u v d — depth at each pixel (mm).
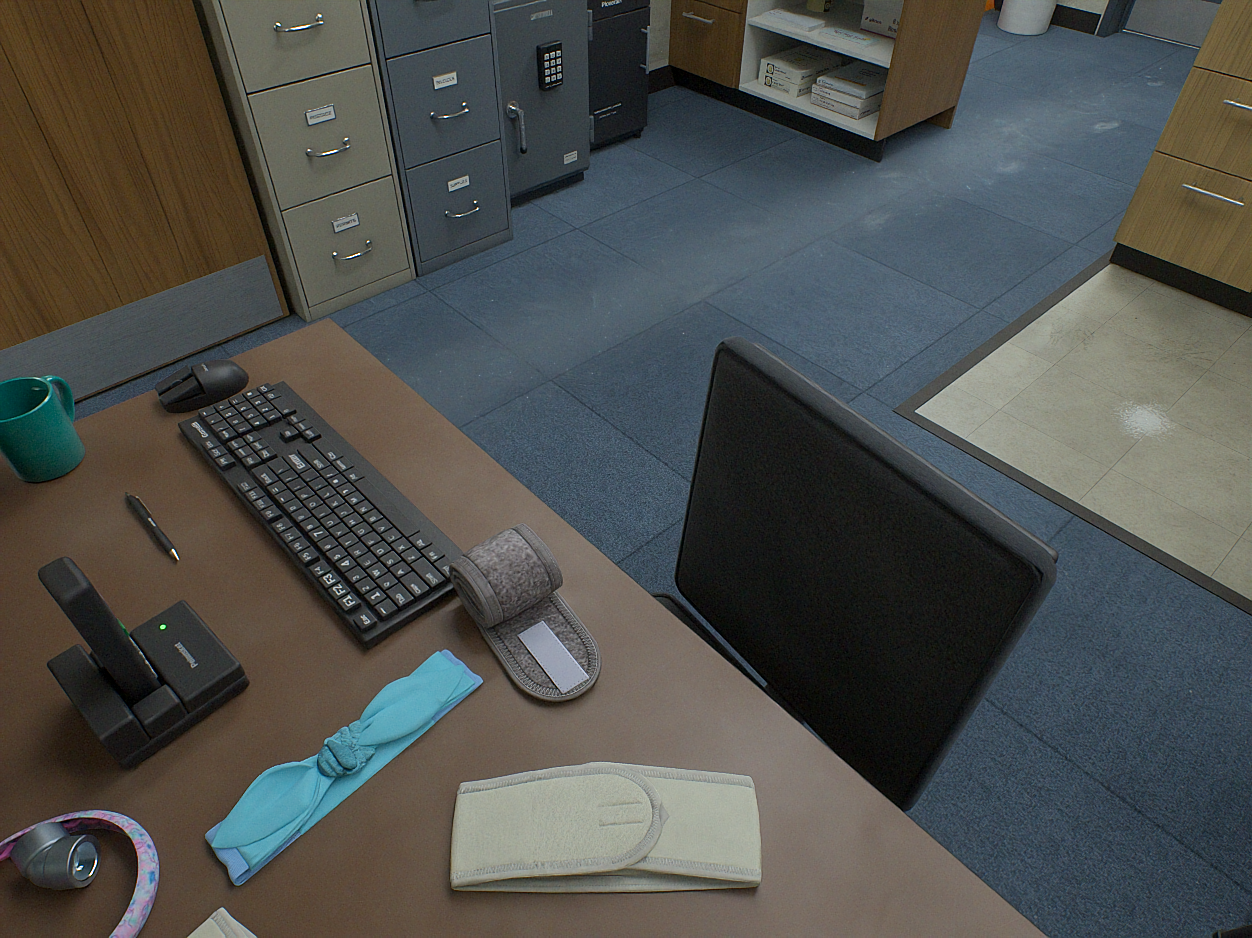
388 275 2622
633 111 3396
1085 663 1686
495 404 2251
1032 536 756
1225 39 2265
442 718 770
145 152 2032
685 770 722
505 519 949
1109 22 4478
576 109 2982
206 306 2335
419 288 2661
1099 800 1483
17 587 872
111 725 694
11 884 662
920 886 669
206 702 758
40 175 1907
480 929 643
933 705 855
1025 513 1983
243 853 672
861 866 679
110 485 981
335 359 1161
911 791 943
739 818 691
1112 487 2049
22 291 2002
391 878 669
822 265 2789
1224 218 2459
